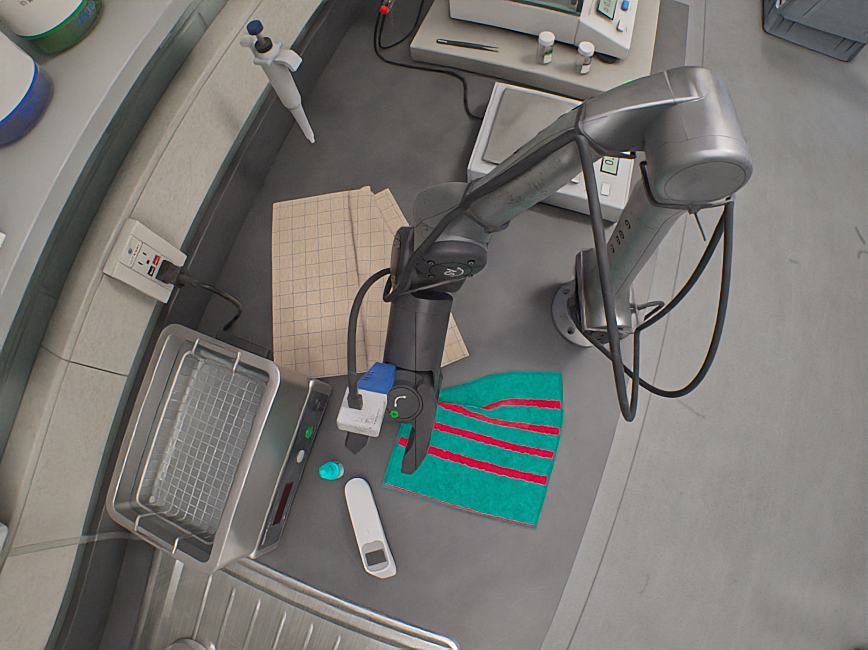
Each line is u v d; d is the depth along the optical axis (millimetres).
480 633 615
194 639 630
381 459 686
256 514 544
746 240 1660
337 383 717
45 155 260
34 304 440
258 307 755
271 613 640
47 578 473
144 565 661
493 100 757
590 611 1390
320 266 764
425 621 624
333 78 860
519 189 331
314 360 727
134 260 508
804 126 1773
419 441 524
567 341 710
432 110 825
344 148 817
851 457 1427
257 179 789
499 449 677
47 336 462
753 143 1762
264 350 570
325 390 673
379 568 605
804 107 1798
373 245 754
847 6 1533
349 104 841
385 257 747
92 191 481
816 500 1404
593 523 1464
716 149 243
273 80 541
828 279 1599
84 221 483
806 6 1612
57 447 466
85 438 513
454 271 426
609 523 1459
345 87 852
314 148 822
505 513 654
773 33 1900
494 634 613
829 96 1809
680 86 257
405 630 619
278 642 628
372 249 754
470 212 369
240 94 623
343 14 847
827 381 1505
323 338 734
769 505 1421
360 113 834
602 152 286
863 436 1440
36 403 443
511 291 734
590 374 696
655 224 367
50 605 484
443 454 680
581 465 666
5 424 429
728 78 1851
